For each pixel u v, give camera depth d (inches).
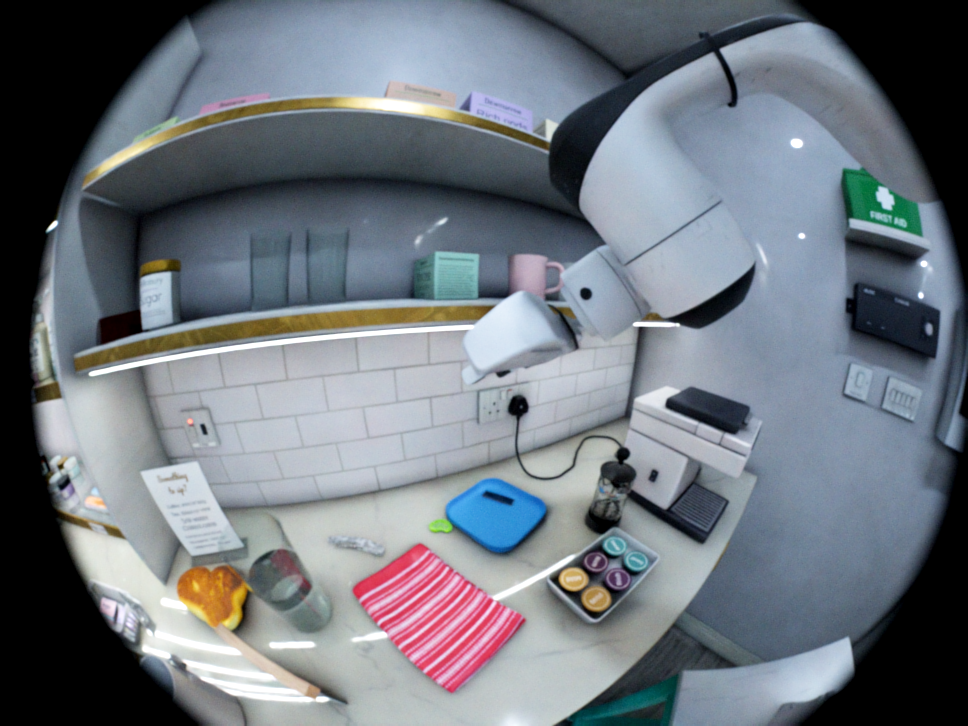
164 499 6.42
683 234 4.70
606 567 13.94
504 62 16.98
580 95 22.54
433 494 22.63
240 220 11.57
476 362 8.85
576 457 29.33
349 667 6.32
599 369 33.64
